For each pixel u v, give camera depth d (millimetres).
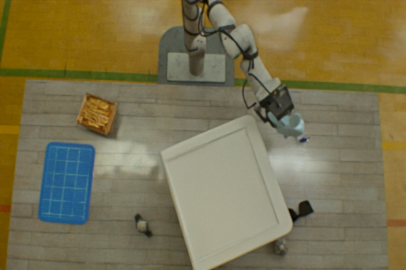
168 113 1487
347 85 2282
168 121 1481
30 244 1371
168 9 2346
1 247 2029
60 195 1408
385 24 2377
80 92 1493
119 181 1428
